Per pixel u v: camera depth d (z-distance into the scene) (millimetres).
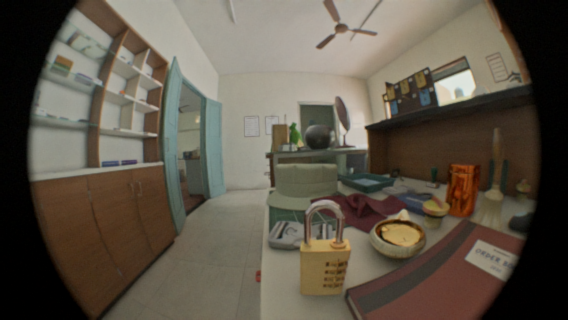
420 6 708
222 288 626
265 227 243
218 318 376
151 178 868
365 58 2640
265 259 153
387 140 589
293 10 1486
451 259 50
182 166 5484
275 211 312
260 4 1328
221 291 597
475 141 160
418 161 407
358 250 150
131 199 605
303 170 374
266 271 131
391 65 2566
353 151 641
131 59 636
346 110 670
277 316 69
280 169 415
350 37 2017
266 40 2207
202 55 2181
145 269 523
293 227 210
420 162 397
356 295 70
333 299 82
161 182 998
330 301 80
